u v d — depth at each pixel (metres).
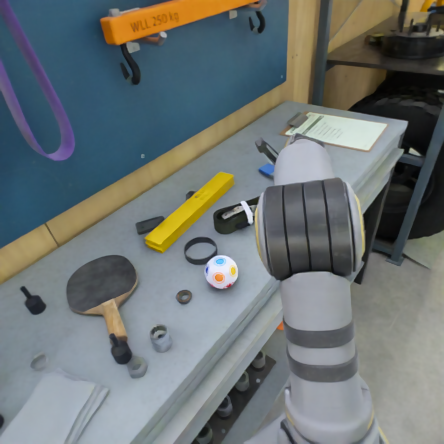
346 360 0.294
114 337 0.572
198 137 1.154
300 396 0.310
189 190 0.986
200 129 1.126
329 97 1.875
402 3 2.129
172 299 0.708
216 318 0.663
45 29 0.674
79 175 0.842
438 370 1.430
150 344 0.633
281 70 1.379
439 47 1.402
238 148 1.190
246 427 1.164
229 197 0.969
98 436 0.523
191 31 0.953
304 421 0.309
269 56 1.281
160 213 0.940
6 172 0.711
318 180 0.297
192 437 0.701
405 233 1.751
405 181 1.825
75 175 0.834
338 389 0.295
